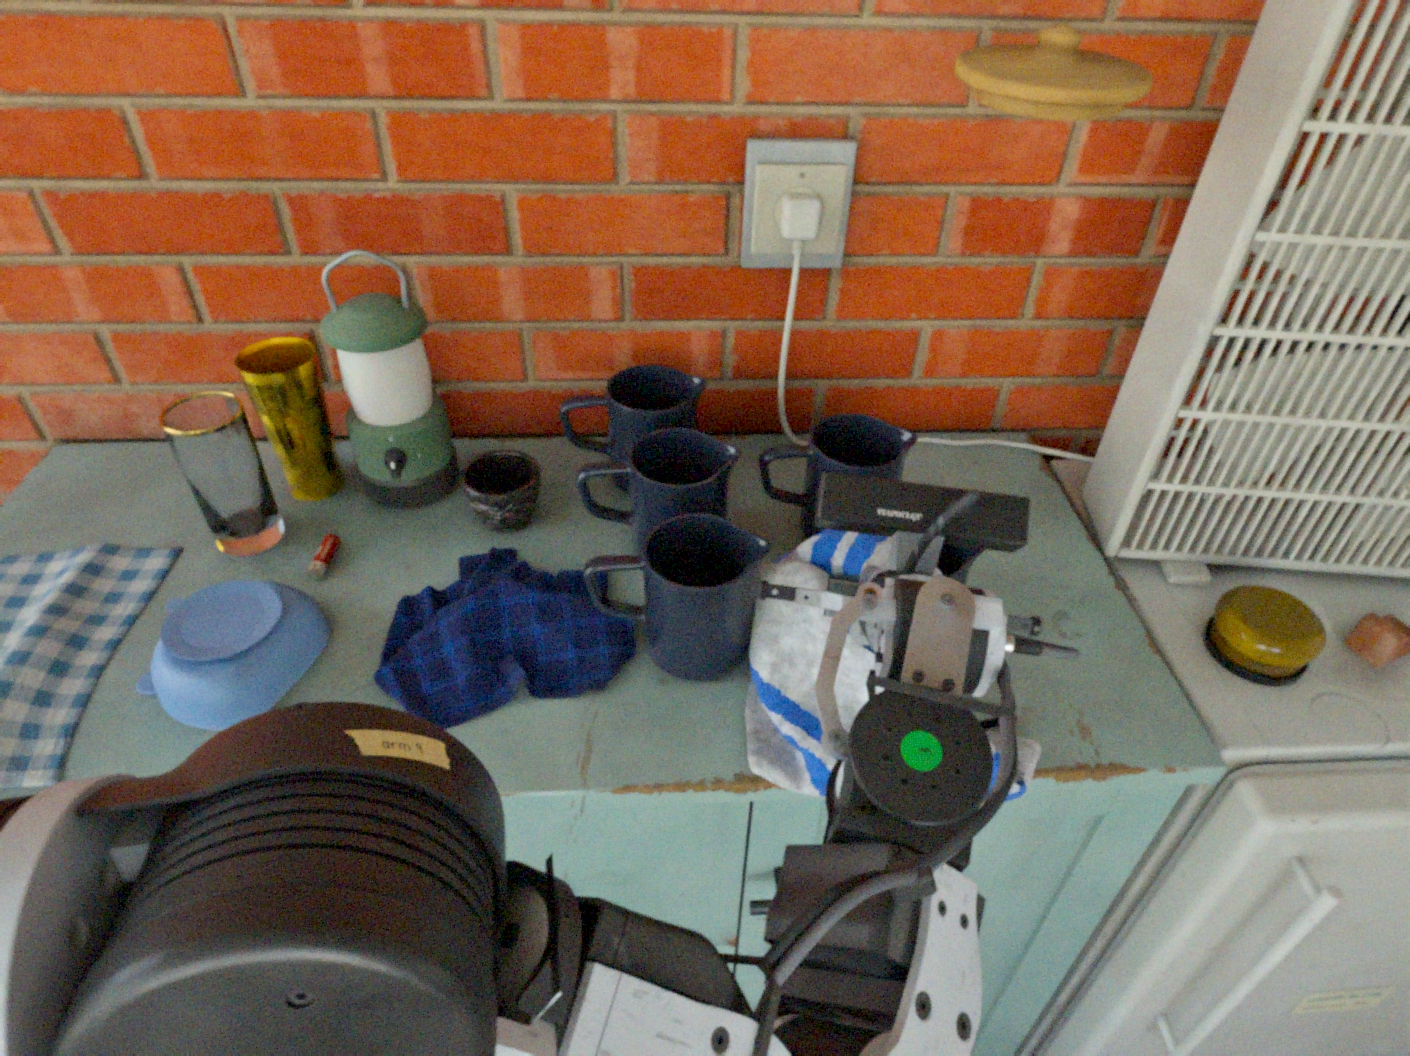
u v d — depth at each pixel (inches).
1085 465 39.92
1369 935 31.62
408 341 31.06
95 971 7.93
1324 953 32.39
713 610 26.46
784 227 32.07
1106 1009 35.96
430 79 29.81
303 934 7.77
